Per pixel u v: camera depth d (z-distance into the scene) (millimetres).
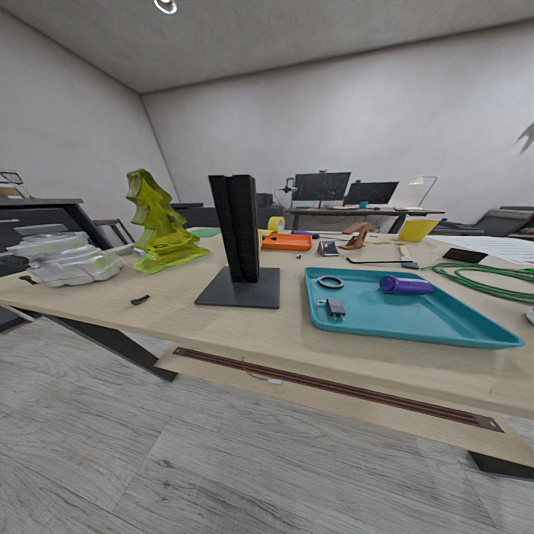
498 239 459
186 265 302
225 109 1727
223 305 183
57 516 369
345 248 382
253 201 157
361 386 465
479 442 357
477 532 347
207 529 352
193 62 1387
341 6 992
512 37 1132
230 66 1433
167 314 174
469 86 1303
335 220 2274
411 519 361
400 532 347
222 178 135
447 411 408
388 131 1573
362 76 1385
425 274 258
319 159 1842
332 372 123
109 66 1421
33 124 1159
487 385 106
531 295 199
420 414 404
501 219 1671
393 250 376
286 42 1217
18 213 843
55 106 1242
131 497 391
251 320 164
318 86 1477
